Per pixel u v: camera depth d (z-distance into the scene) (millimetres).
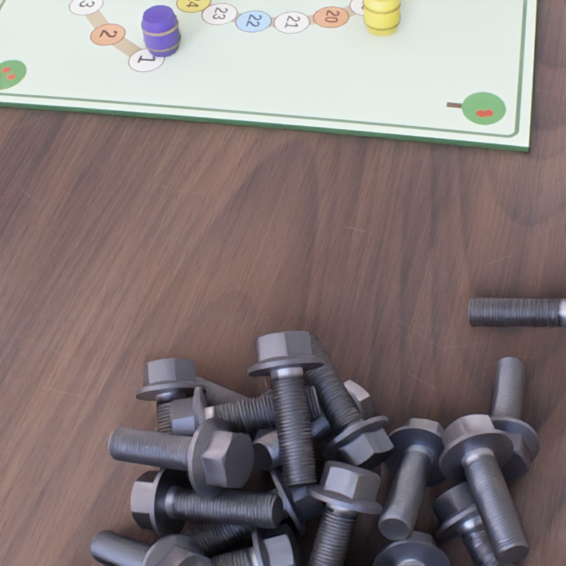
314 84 555
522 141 520
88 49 586
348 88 551
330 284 477
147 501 385
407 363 448
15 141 549
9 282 489
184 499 384
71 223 510
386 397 438
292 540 381
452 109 537
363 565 393
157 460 384
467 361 446
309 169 522
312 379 407
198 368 453
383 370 446
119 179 526
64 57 583
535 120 534
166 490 388
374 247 488
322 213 503
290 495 387
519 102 537
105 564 399
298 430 382
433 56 563
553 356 445
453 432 384
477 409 431
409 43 571
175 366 413
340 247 490
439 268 478
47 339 468
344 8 593
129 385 450
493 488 367
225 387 446
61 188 525
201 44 581
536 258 478
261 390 444
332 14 591
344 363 450
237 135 540
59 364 459
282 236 496
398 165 520
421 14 586
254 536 375
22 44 593
